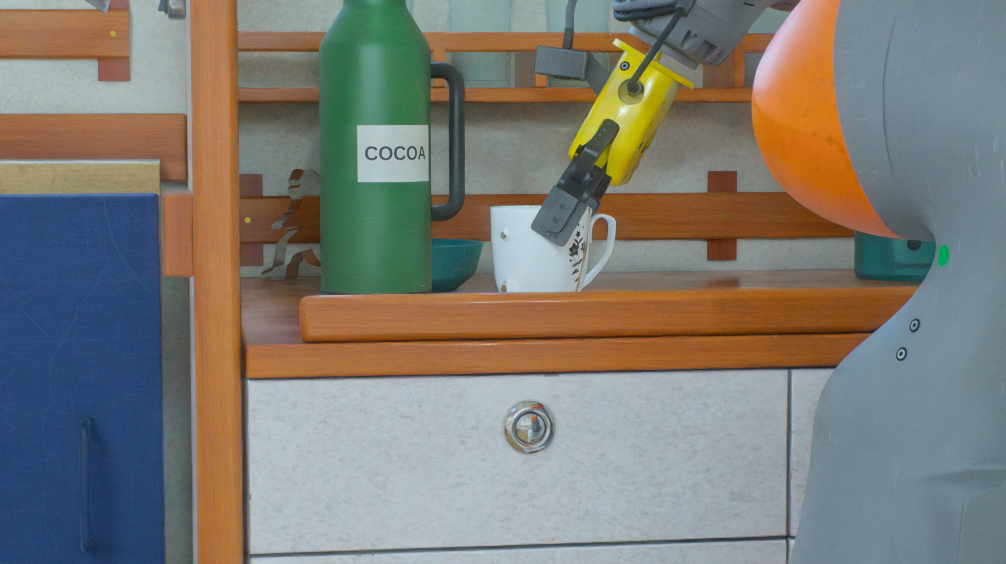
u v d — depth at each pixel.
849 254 2.305
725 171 2.273
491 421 1.585
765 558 1.627
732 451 1.616
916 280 2.129
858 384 1.225
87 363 2.057
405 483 1.579
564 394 1.592
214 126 1.530
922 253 2.125
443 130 2.225
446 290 2.010
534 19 2.231
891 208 1.223
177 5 1.850
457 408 1.580
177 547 2.215
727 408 1.613
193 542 2.123
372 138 1.698
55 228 2.043
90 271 2.051
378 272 1.707
